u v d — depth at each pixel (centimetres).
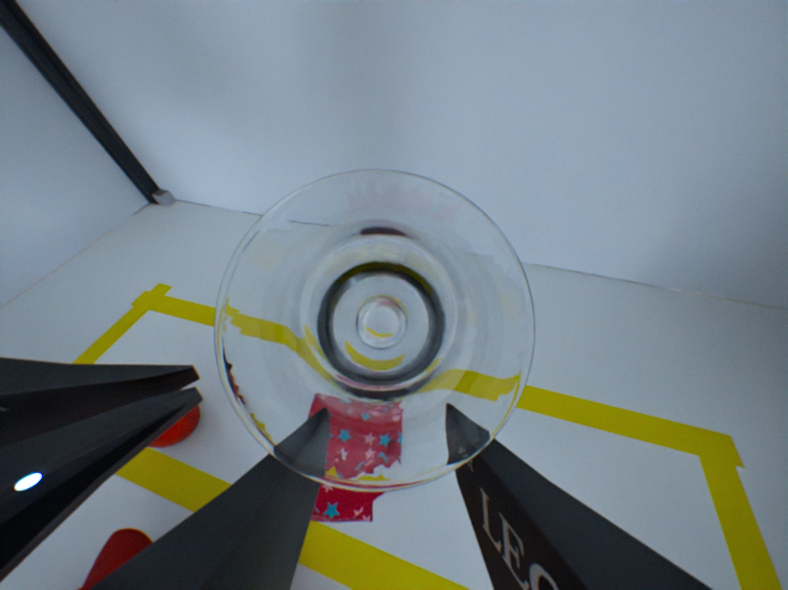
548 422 32.9
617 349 38.3
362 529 27.6
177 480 30.8
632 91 28.3
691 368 36.2
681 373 35.9
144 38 39.3
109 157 57.3
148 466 31.8
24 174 47.0
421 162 40.9
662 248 39.8
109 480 31.1
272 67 37.1
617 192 35.9
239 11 33.3
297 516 6.5
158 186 64.9
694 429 31.8
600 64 27.5
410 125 37.4
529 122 33.0
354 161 44.2
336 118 39.7
